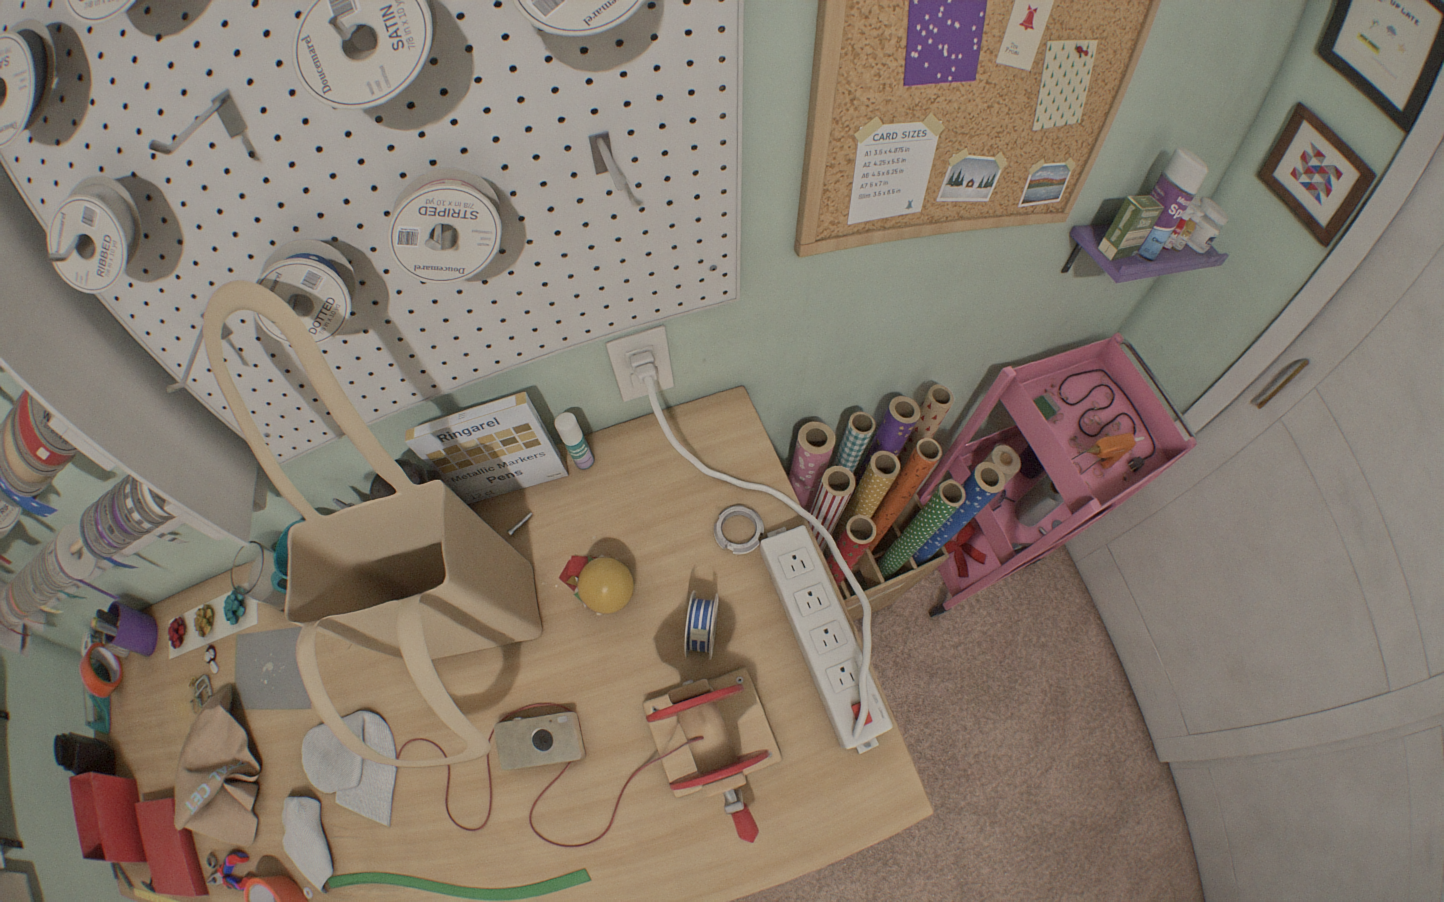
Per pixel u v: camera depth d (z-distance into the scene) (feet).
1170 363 3.003
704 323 1.897
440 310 1.317
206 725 1.291
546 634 1.799
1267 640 2.401
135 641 1.420
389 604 1.134
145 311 0.720
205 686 1.499
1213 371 2.609
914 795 1.511
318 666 1.672
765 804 1.519
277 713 1.544
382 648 1.450
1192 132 1.541
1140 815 3.467
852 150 1.363
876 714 1.567
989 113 1.325
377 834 1.365
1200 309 2.557
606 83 0.949
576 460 2.047
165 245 0.646
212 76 0.441
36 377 0.372
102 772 0.997
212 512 1.090
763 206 1.504
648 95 1.014
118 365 0.702
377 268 1.099
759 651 1.778
